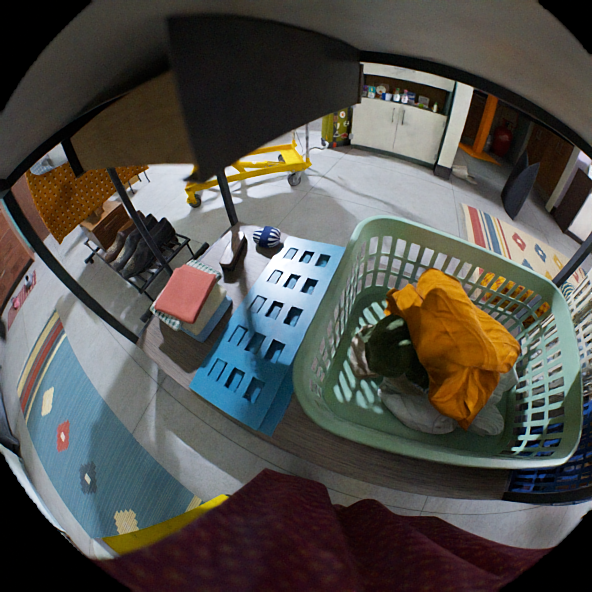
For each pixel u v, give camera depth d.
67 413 0.422
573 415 0.170
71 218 0.436
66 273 0.273
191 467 0.435
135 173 0.640
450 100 1.066
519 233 1.083
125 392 0.544
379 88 1.335
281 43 0.119
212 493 0.395
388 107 1.311
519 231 1.097
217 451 0.476
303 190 1.257
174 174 1.573
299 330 0.516
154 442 0.461
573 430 0.150
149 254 0.698
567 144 0.960
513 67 0.083
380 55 0.254
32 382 0.427
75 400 0.468
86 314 0.722
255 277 0.648
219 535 0.089
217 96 0.103
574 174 0.941
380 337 0.387
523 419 0.462
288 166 1.181
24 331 0.588
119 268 0.675
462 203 1.243
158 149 0.143
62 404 0.436
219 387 0.438
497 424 0.323
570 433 0.153
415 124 1.323
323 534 0.134
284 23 0.111
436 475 0.317
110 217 0.744
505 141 2.076
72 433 0.380
